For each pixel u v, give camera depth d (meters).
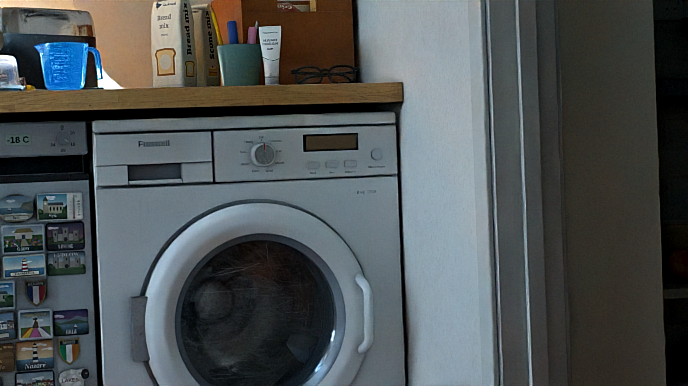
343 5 3.070
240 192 2.769
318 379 2.784
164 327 2.683
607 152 2.554
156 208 2.721
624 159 2.564
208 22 3.056
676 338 3.742
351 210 2.835
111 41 3.307
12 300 2.641
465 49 2.518
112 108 2.661
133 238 2.709
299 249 2.778
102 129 2.686
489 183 2.425
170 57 2.967
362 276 2.792
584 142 2.541
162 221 2.725
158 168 2.735
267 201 2.789
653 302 2.584
